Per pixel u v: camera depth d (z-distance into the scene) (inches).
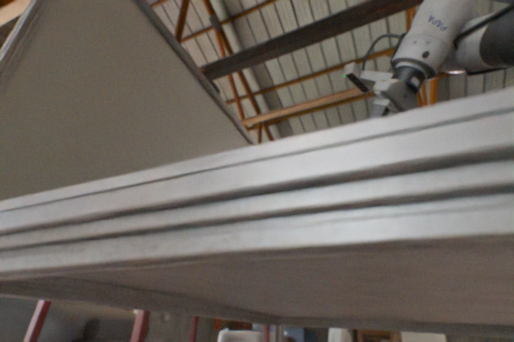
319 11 165.48
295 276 19.07
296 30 99.20
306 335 175.93
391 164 6.50
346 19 92.71
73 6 29.18
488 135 5.94
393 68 24.47
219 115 52.61
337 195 7.10
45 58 25.73
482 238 5.70
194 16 179.20
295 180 7.35
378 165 6.60
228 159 8.52
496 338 194.62
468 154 5.99
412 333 193.48
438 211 6.09
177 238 8.57
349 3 160.40
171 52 42.51
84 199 10.59
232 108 219.98
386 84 22.19
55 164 24.87
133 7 36.91
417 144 6.44
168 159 37.84
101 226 10.18
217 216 8.32
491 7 152.44
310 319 55.89
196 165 8.96
